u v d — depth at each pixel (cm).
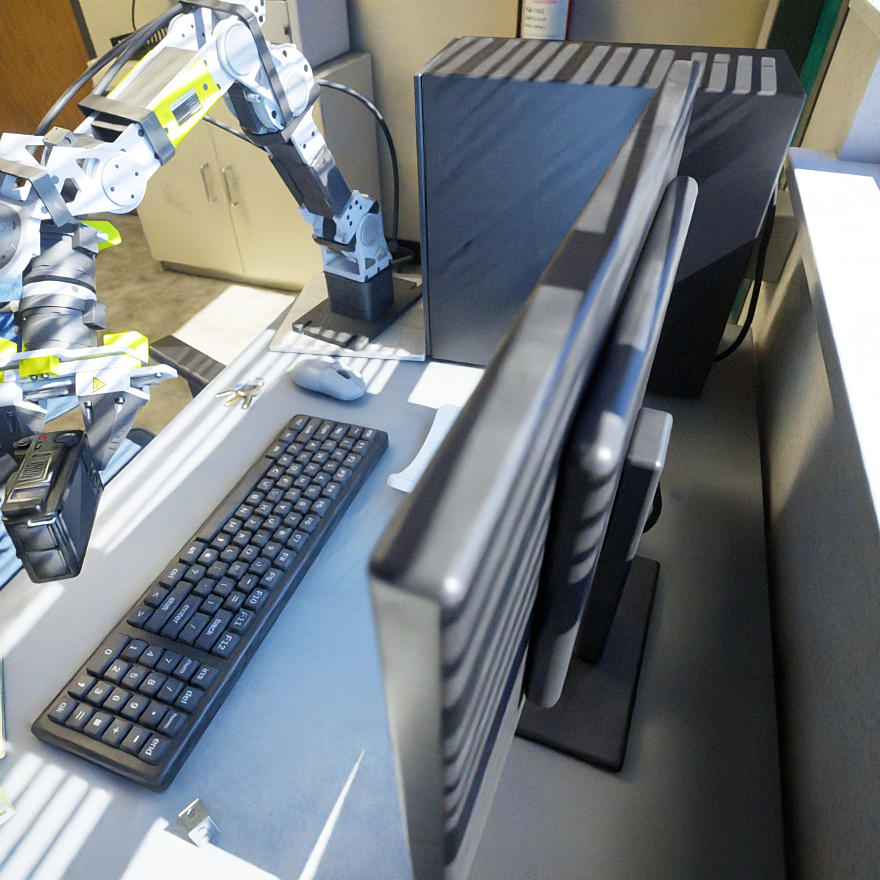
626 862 45.6
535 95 64.8
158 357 107.4
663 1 191.4
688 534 68.2
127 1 243.1
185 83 57.9
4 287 99.2
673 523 69.4
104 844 46.7
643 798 48.8
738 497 72.2
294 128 71.5
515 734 52.5
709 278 73.0
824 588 52.7
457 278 81.8
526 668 36.5
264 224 238.6
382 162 252.4
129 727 51.0
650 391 87.1
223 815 48.1
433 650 14.7
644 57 69.3
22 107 296.8
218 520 67.5
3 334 101.1
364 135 235.7
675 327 78.4
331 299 97.5
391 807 48.4
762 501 71.8
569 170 69.0
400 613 14.2
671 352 80.9
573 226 26.7
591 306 22.1
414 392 87.3
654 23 195.5
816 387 66.0
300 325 96.3
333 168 78.8
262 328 238.4
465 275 81.2
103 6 247.4
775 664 60.3
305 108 71.8
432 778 20.2
